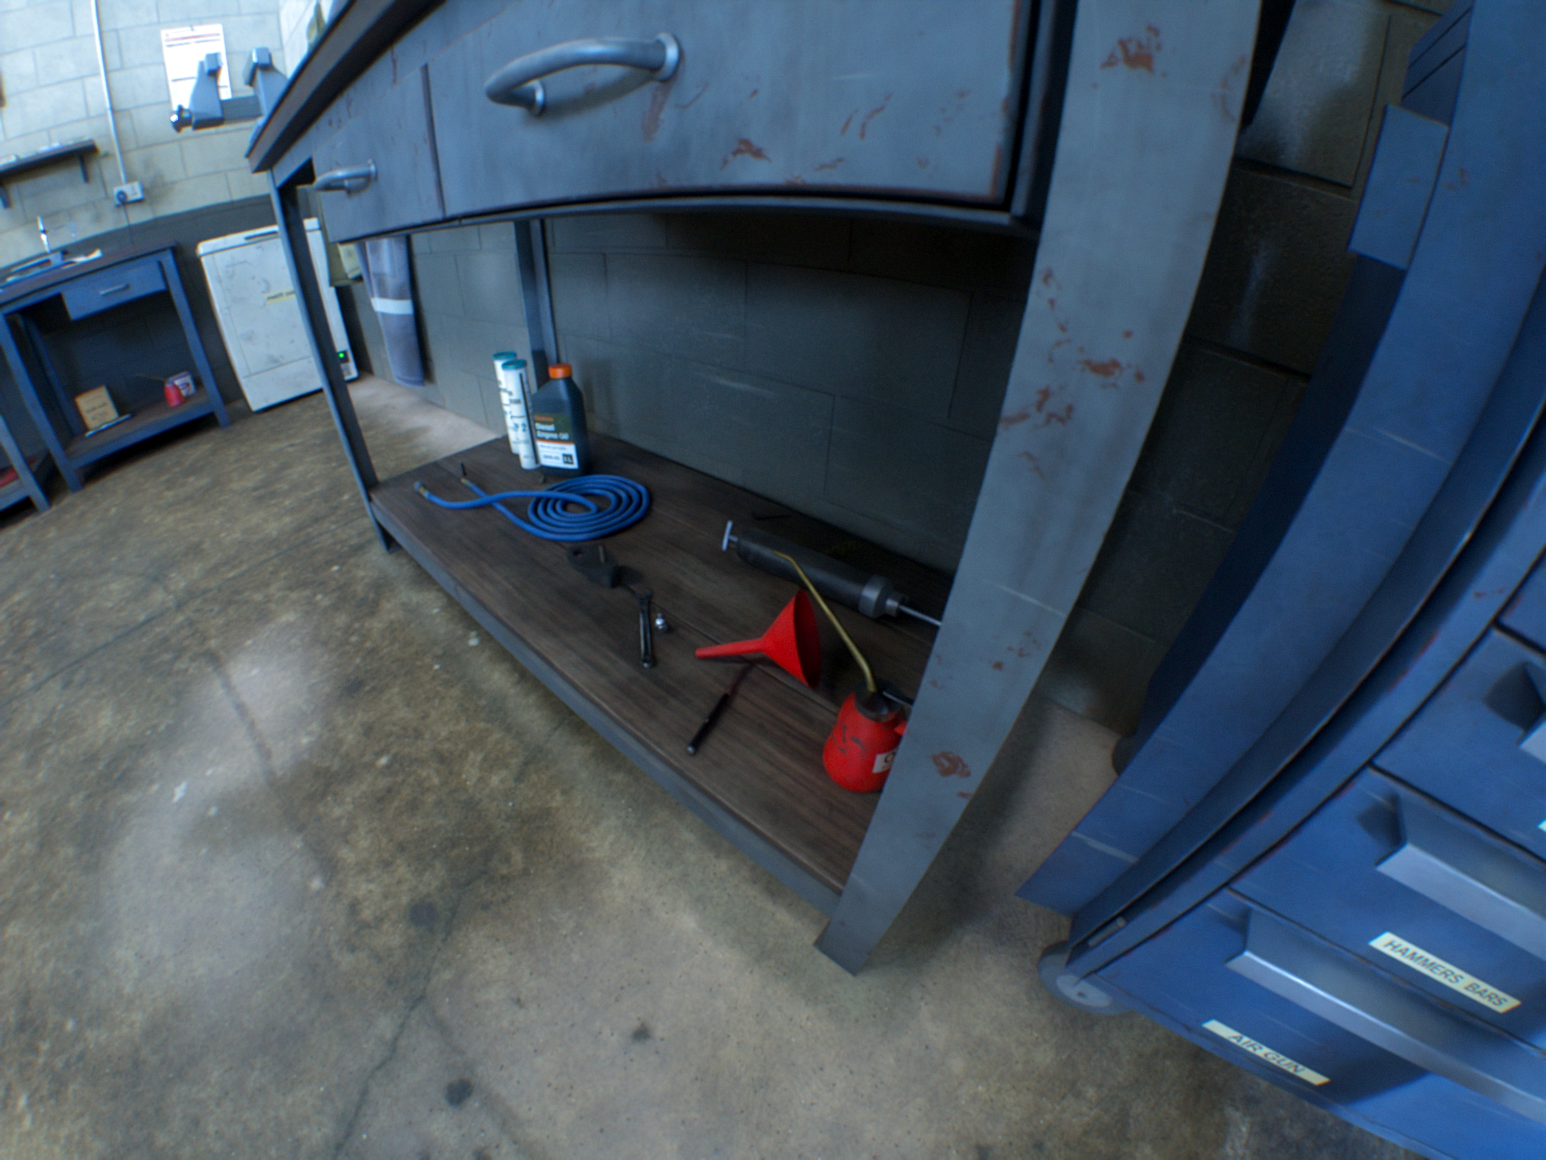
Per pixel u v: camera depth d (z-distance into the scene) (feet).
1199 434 1.792
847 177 0.565
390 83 1.082
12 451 3.990
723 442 3.566
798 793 1.811
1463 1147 0.517
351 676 2.806
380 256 5.212
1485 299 0.355
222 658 2.829
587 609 2.559
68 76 3.272
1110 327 0.478
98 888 1.561
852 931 1.550
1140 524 2.113
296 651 2.933
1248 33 0.262
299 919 1.713
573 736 2.588
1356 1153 0.919
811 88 0.528
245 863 1.849
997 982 1.701
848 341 2.636
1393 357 0.466
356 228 1.579
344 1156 1.101
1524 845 0.424
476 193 1.032
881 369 2.598
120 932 1.450
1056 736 2.629
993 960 1.768
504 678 2.871
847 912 1.503
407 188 1.220
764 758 1.924
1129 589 2.270
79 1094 0.909
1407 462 0.510
